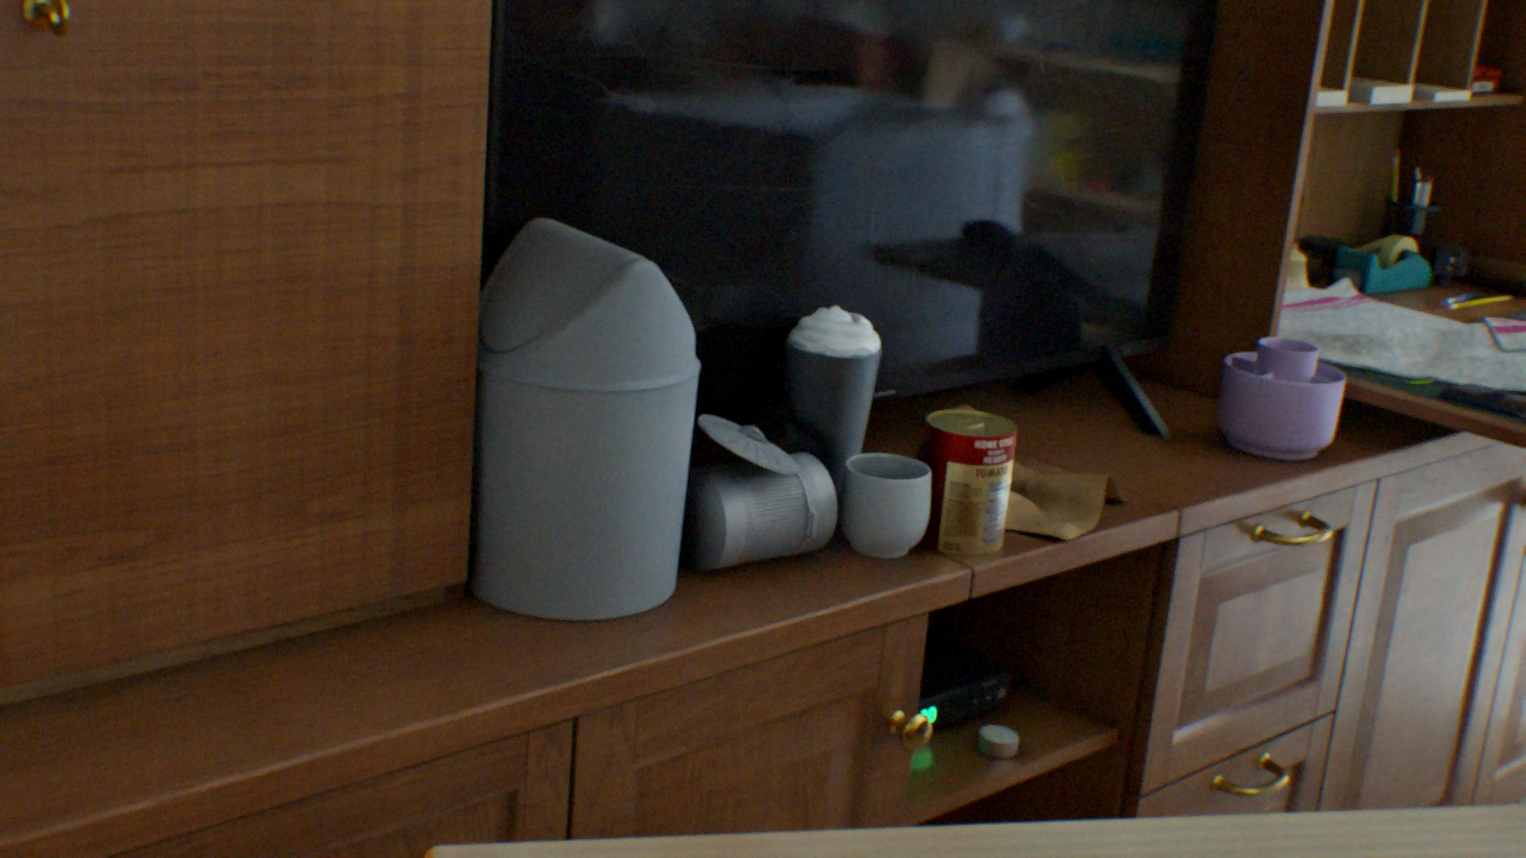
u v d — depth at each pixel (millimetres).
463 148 1321
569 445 1384
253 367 1254
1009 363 1987
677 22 1559
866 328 1685
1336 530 2073
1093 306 2062
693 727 1436
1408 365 2192
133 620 1244
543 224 1472
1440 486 2202
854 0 1691
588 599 1426
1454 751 2455
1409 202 2843
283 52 1208
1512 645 2471
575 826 1377
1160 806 1955
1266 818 696
